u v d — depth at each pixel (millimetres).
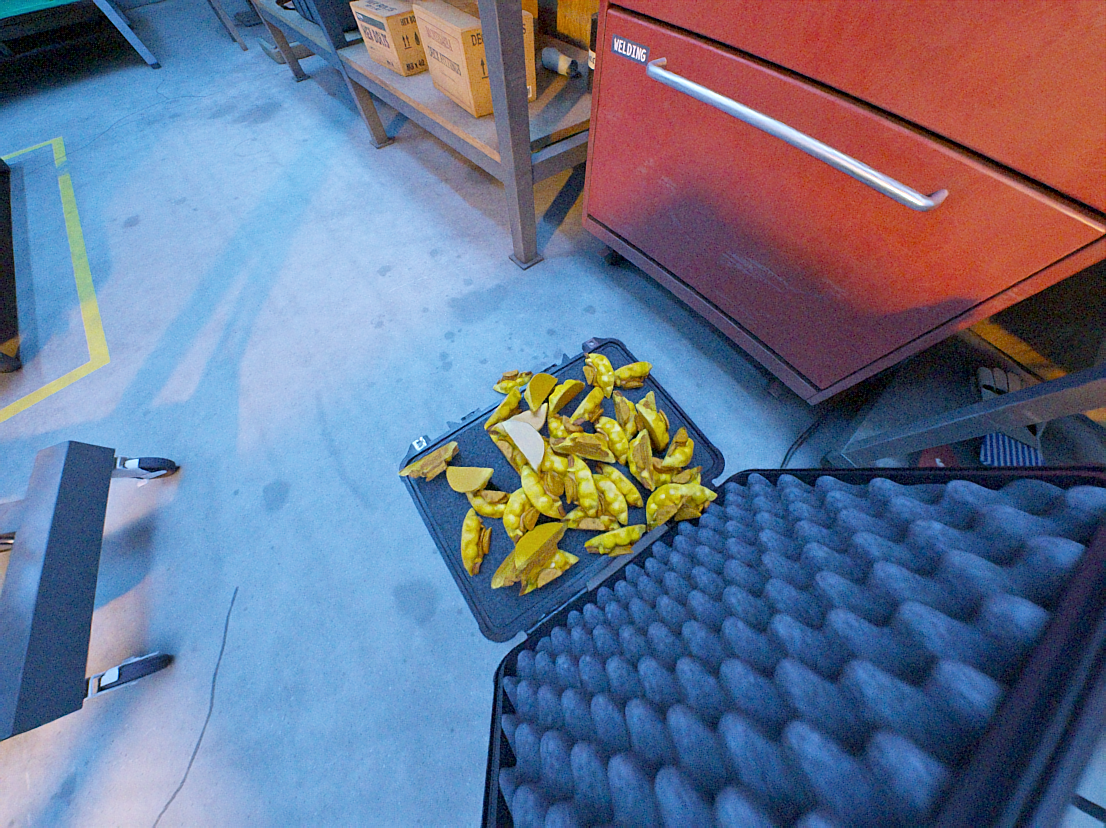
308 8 815
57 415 598
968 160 223
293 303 719
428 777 394
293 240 810
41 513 381
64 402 610
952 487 184
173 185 927
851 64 238
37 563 356
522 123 483
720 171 376
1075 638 101
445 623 470
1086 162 184
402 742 409
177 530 513
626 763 158
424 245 796
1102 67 162
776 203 351
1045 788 79
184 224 845
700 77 325
